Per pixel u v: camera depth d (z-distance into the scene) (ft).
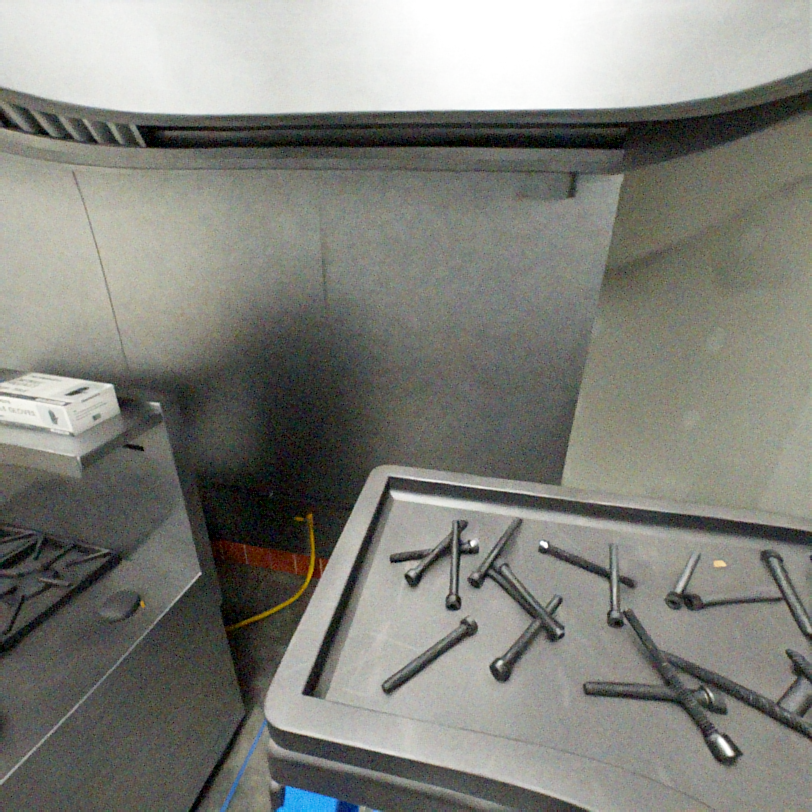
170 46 1.409
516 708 0.625
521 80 1.238
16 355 7.527
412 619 0.755
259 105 1.415
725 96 1.173
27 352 7.448
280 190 5.419
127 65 1.462
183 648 4.236
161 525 4.212
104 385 3.436
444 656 0.696
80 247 6.378
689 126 2.513
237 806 5.182
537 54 1.208
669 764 0.577
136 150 4.995
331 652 0.691
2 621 4.020
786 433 5.285
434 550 0.857
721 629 0.747
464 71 1.258
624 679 0.665
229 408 6.988
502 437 6.134
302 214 5.480
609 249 4.898
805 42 1.134
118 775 3.777
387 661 0.687
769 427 5.297
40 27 1.491
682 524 0.950
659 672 0.676
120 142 5.014
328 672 0.665
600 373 5.483
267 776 5.393
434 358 5.871
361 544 0.841
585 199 4.743
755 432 5.356
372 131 4.497
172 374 6.958
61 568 4.502
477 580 0.801
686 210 4.585
